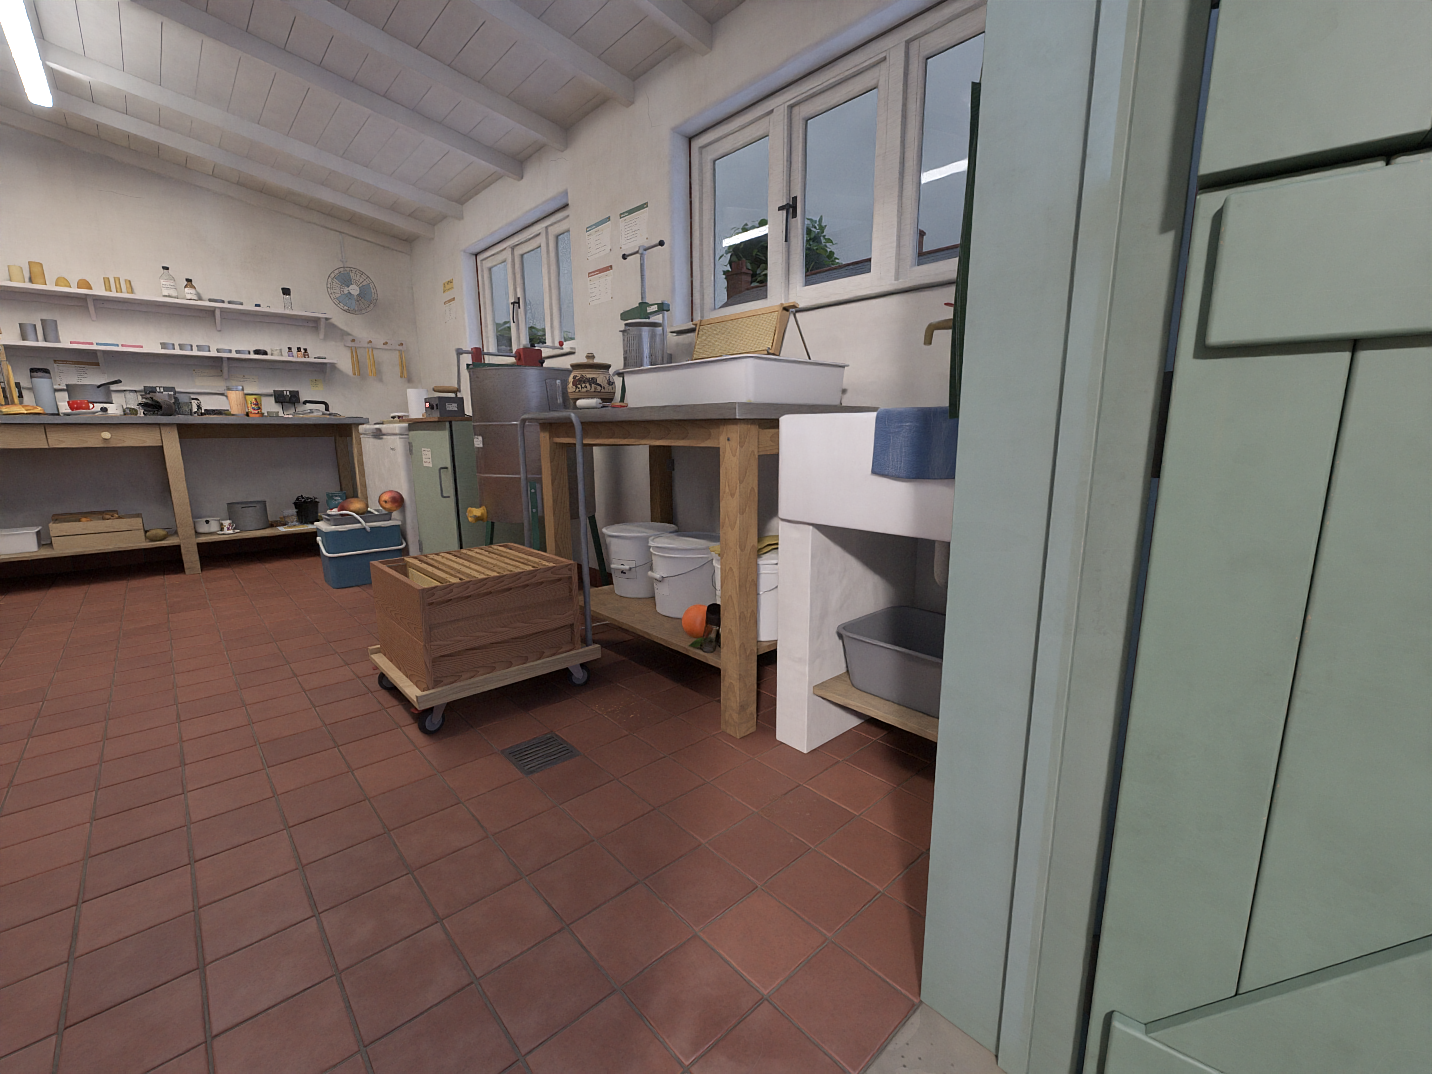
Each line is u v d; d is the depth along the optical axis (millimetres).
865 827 1274
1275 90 470
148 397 3392
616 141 2604
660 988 911
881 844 1222
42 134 3325
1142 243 579
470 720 1753
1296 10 457
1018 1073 775
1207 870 591
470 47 2379
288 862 1181
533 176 3149
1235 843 575
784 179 2120
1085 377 618
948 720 796
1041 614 681
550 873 1148
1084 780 681
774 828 1273
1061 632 667
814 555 1474
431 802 1368
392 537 3347
